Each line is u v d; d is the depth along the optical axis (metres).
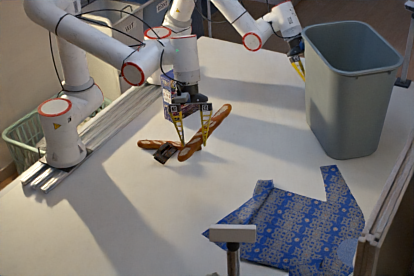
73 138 2.044
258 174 2.029
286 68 2.629
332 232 1.784
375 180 1.976
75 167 2.095
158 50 1.751
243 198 1.932
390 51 1.943
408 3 2.285
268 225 1.821
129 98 2.463
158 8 3.504
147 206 1.920
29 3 1.752
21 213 1.920
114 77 3.361
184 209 1.901
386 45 1.965
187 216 1.873
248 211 1.851
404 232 1.195
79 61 2.000
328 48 2.163
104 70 3.374
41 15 1.741
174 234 1.810
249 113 2.344
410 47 2.361
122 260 1.732
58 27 1.734
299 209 1.873
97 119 2.322
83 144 2.118
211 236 1.113
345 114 1.931
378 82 1.871
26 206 1.947
